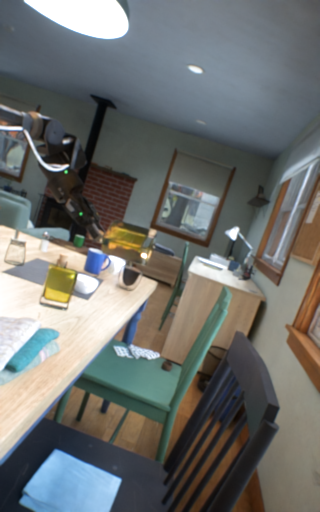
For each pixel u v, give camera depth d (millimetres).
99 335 935
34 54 4513
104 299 1261
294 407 1551
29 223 3274
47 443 928
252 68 2951
